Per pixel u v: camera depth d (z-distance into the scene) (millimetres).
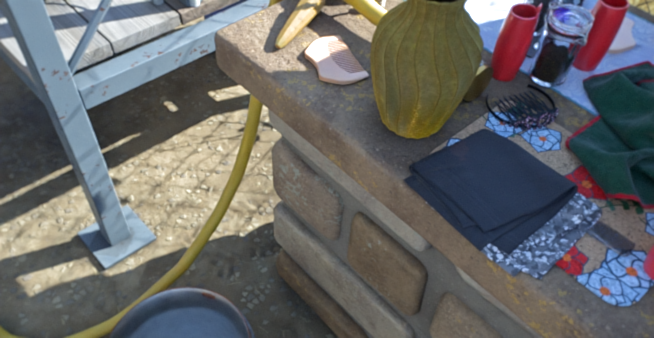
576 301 615
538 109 796
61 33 1156
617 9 771
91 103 1137
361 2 866
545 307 624
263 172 1609
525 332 797
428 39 636
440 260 861
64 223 1479
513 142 723
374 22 857
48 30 990
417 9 629
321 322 1336
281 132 984
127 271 1400
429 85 658
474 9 935
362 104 789
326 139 784
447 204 671
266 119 1739
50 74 1040
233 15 1269
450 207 668
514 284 643
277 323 1330
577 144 734
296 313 1347
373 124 766
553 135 762
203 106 1763
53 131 1669
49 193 1535
